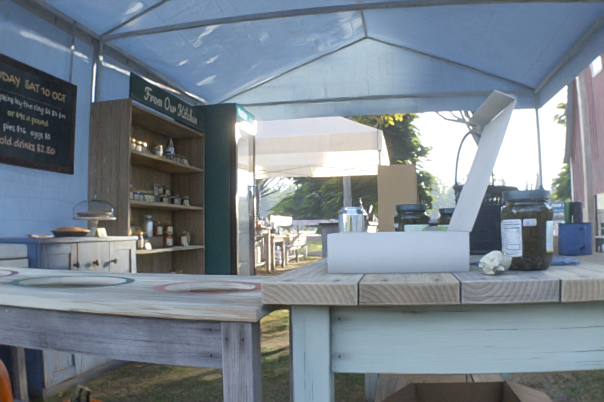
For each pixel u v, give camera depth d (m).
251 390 0.738
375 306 0.779
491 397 1.296
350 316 0.786
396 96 5.213
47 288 0.951
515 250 0.810
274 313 4.795
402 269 0.858
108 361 2.714
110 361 2.787
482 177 0.906
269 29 4.339
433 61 5.201
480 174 0.938
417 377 1.787
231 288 1.117
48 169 2.843
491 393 1.297
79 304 0.802
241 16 3.182
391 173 1.741
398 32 4.890
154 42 3.848
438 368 0.753
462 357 0.746
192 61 4.410
